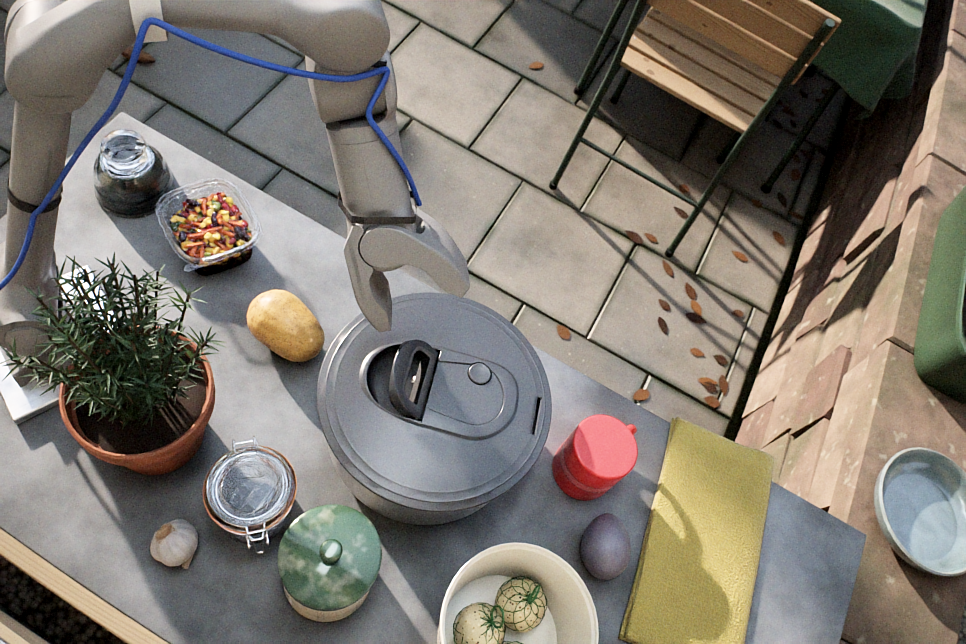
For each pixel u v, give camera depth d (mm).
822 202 2478
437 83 2453
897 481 1216
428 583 866
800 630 928
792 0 1581
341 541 745
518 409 844
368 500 838
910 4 1912
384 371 846
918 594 1137
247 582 827
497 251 2178
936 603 1135
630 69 2016
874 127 2360
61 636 1491
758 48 1738
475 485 793
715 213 2427
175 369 717
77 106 568
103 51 537
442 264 733
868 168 2202
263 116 2239
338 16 571
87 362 644
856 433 1294
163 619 791
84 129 2089
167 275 984
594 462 878
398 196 710
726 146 2479
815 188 2585
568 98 2545
